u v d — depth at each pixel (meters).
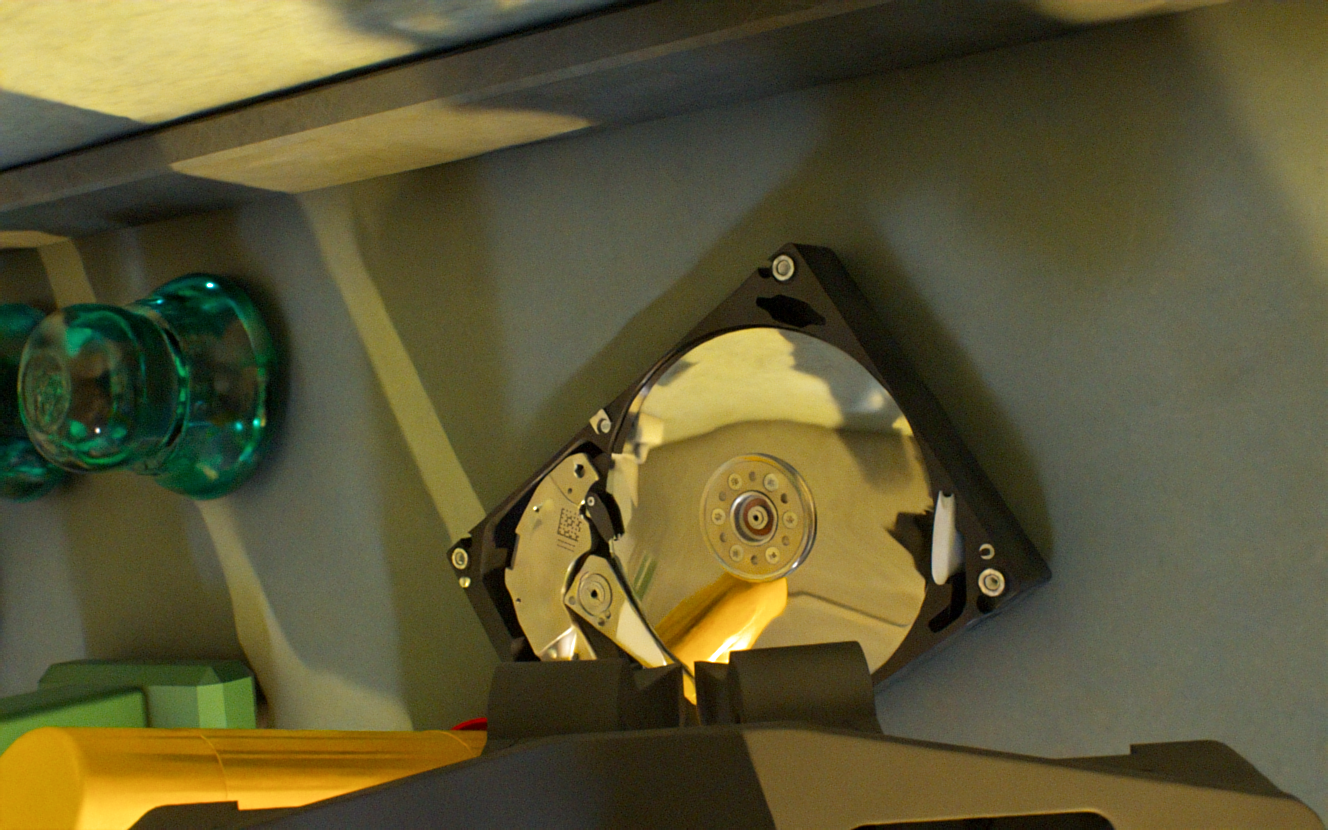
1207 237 0.312
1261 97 0.305
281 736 0.344
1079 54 0.327
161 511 0.536
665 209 0.396
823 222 0.367
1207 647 0.315
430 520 0.454
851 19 0.303
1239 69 0.307
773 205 0.376
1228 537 0.311
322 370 0.481
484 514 0.440
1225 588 0.312
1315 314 0.300
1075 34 0.328
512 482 0.433
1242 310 0.308
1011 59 0.337
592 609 0.386
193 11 0.323
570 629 0.393
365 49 0.364
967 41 0.327
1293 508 0.303
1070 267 0.330
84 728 0.300
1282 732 0.306
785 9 0.304
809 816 0.163
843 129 0.363
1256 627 0.309
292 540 0.493
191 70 0.375
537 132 0.403
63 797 0.286
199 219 0.517
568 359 0.418
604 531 0.382
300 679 0.493
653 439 0.374
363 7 0.328
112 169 0.446
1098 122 0.325
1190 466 0.316
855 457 0.339
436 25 0.346
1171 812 0.162
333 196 0.475
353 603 0.476
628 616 0.378
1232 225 0.309
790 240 0.373
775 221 0.376
